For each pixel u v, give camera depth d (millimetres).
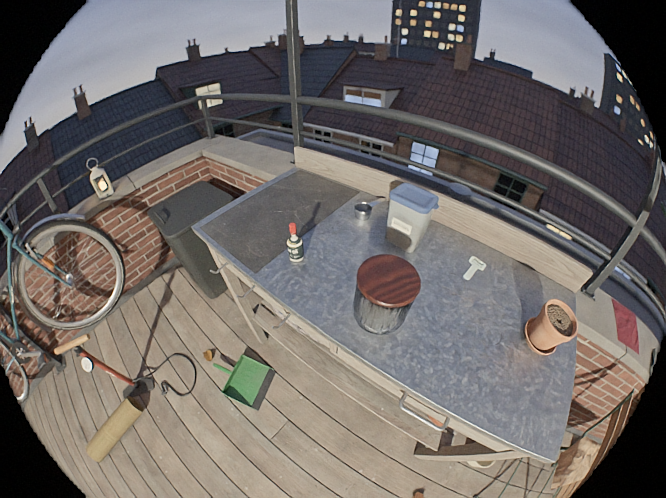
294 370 1206
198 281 1369
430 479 772
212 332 1351
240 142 1548
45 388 796
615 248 463
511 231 559
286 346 1011
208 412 1005
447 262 589
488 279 544
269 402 1095
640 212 329
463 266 578
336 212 743
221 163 1473
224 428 955
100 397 934
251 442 918
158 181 1370
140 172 1319
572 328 337
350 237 659
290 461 863
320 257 605
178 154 1484
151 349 1226
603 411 508
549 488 499
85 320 958
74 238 999
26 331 732
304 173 934
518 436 276
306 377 1179
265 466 838
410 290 378
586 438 404
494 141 610
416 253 614
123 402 866
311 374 1191
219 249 627
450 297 511
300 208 757
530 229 2050
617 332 446
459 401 345
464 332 445
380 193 793
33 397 662
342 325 470
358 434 961
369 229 683
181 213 1191
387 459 863
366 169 771
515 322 449
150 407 968
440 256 605
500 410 319
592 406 567
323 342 578
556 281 521
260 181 1294
